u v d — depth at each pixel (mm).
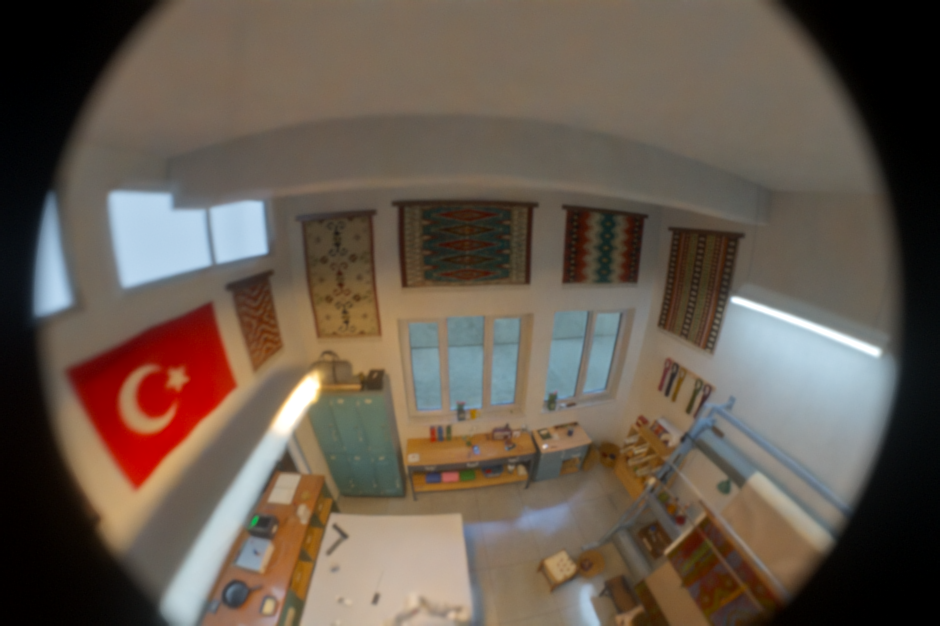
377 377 2594
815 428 1005
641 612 1266
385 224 2413
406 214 2401
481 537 2507
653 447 2549
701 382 2177
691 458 2221
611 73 616
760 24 227
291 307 2394
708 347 2166
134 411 673
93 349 513
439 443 3093
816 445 966
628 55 507
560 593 1795
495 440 3145
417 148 1069
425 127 1045
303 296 2493
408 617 941
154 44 236
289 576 1284
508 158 1131
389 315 2676
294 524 1742
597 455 3289
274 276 2087
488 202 2450
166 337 929
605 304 2972
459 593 1413
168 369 922
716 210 1345
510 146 1115
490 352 3086
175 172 878
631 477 2885
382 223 2406
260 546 1384
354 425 2547
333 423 2511
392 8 392
